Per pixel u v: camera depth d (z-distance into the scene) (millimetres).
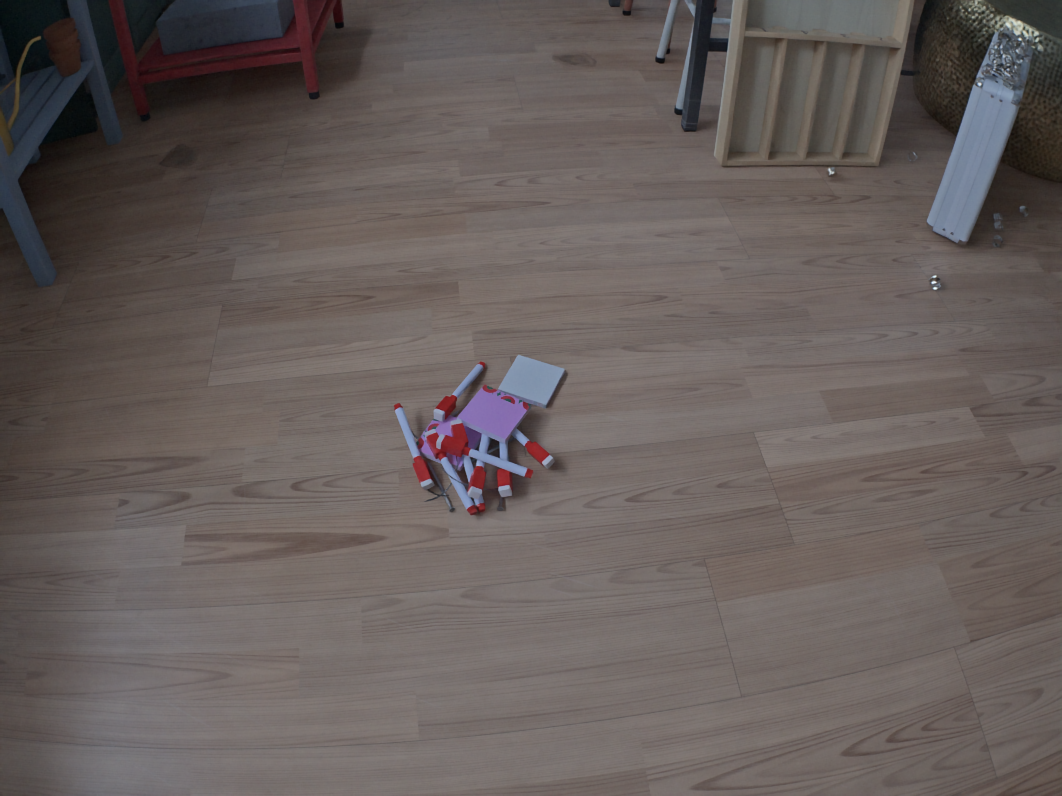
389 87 1813
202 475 1072
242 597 950
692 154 1609
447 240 1410
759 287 1331
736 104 1517
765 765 811
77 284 1355
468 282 1334
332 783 800
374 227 1438
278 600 949
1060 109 1460
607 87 1806
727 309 1293
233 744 823
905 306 1307
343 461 1091
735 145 1587
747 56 1439
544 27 2051
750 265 1369
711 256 1384
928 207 1516
